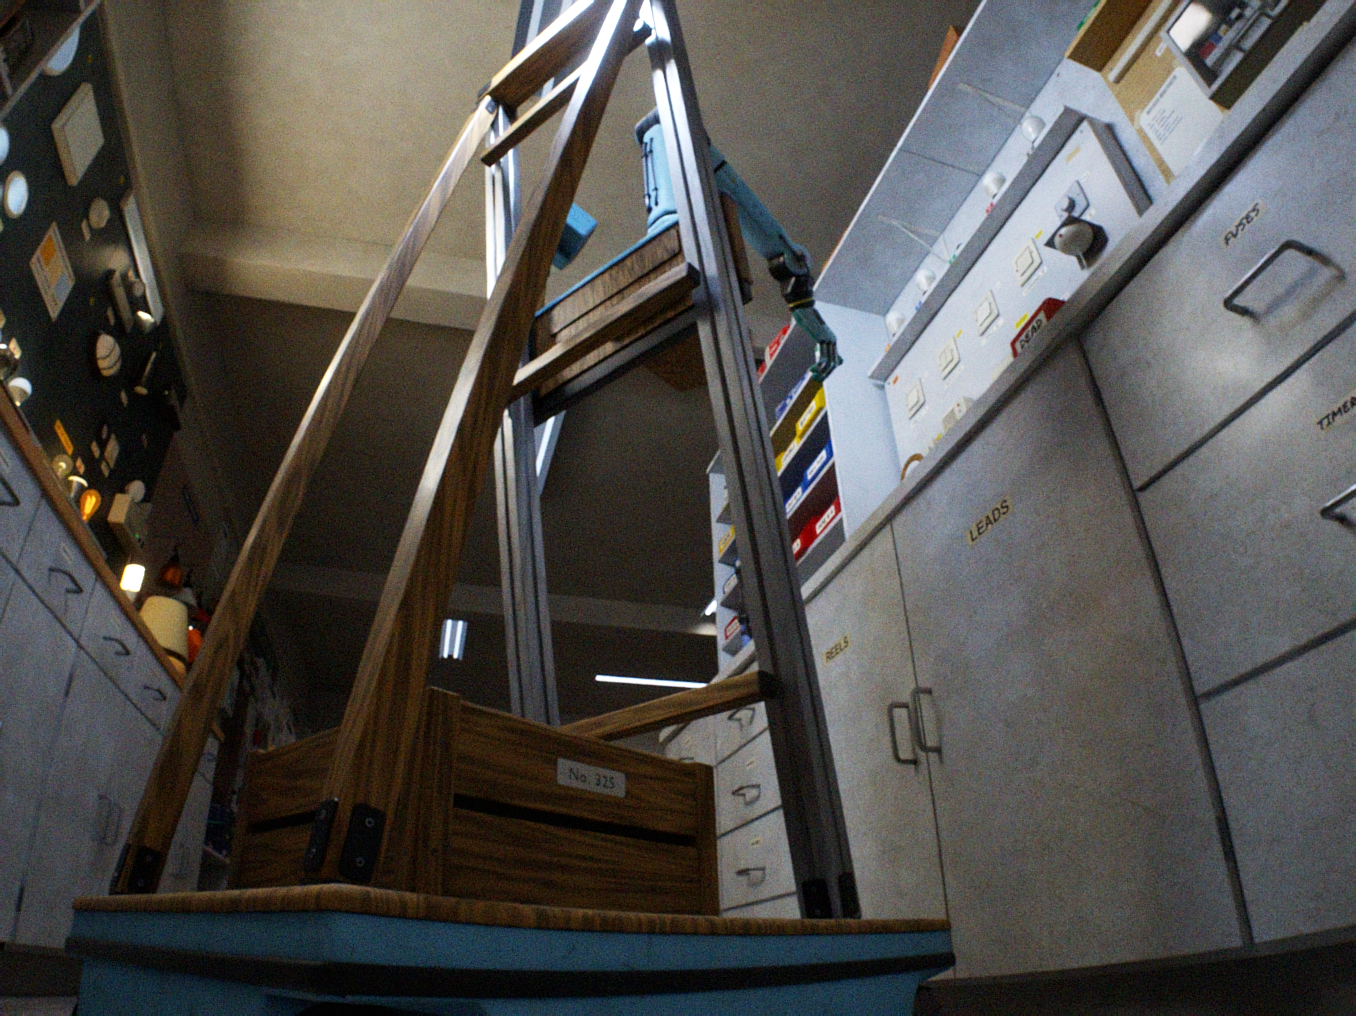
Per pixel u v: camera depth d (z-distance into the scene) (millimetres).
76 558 1460
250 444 4559
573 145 919
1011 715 1093
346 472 4862
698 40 2677
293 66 2622
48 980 1423
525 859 607
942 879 1179
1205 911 735
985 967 1045
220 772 4065
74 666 1479
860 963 716
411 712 509
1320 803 645
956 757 1199
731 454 1014
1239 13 1169
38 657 1311
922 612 1349
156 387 2940
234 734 4331
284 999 397
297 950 380
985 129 1990
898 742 1361
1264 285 773
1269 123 773
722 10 2581
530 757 649
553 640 7233
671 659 7727
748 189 1665
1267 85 750
